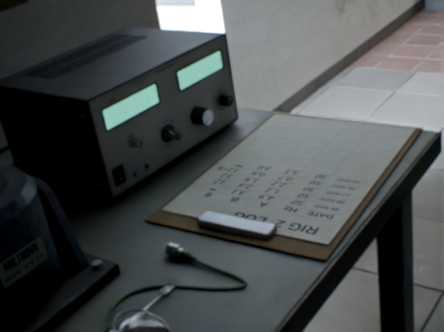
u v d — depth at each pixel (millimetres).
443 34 3760
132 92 780
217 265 645
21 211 556
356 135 853
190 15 2656
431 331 1633
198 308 589
